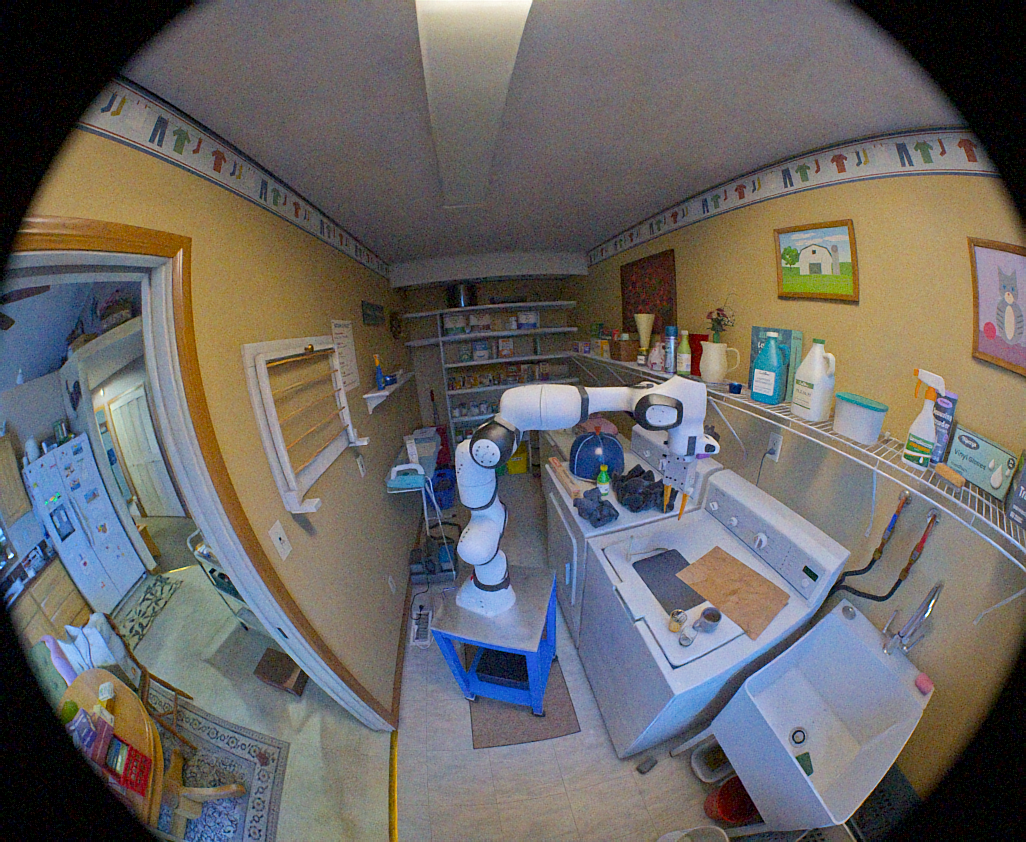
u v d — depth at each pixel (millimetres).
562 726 1027
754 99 320
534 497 3151
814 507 794
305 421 987
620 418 2494
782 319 856
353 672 878
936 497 287
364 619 1146
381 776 711
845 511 648
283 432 830
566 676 1315
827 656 517
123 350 1236
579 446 1575
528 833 502
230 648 1150
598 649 1078
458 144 684
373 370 1890
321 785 561
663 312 1644
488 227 1765
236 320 574
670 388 621
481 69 350
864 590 508
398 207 1217
